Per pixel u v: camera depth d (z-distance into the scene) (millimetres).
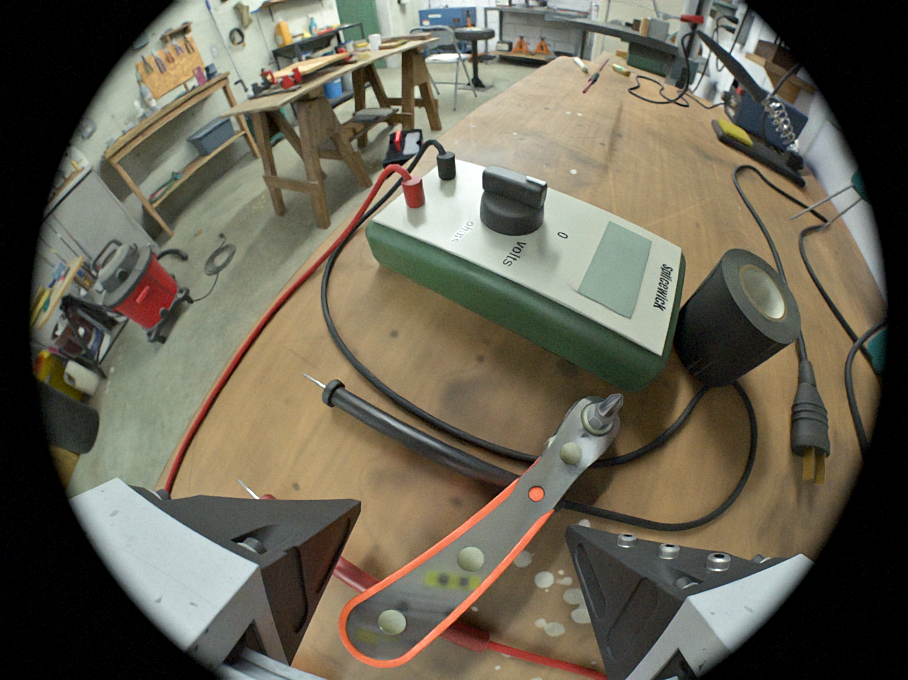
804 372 105
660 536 90
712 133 291
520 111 284
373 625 58
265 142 1284
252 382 137
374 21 2903
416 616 61
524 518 83
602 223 134
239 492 107
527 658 67
